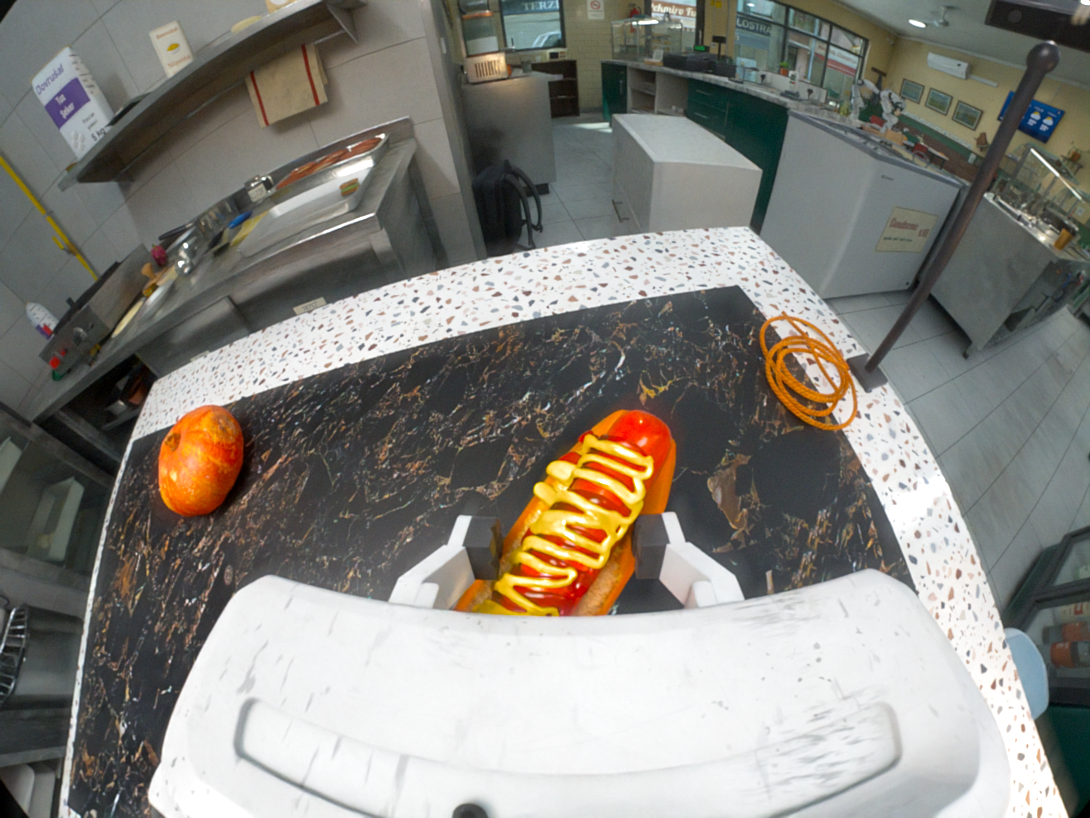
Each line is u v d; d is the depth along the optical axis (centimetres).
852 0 203.7
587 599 12.2
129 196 60.2
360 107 81.2
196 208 81.3
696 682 5.5
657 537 10.8
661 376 44.5
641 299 53.4
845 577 7.1
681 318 50.4
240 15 38.3
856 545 28.9
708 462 37.2
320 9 41.9
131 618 24.7
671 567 10.4
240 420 46.6
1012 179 77.1
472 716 5.2
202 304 54.2
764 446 37.5
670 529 11.0
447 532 35.1
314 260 62.7
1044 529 59.6
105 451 75.8
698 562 9.5
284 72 56.9
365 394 47.0
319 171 71.4
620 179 137.2
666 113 239.5
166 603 27.6
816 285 150.1
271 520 36.3
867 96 381.0
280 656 5.6
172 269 62.3
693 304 52.1
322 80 65.7
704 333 48.4
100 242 63.4
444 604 9.3
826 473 34.4
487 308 55.2
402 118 87.5
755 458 36.8
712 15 303.4
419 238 106.6
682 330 49.0
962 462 93.5
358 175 68.8
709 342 47.3
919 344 135.0
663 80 226.1
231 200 78.8
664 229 102.0
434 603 8.6
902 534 28.3
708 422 40.1
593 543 10.9
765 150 154.1
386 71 74.1
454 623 7.3
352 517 36.5
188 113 53.4
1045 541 56.6
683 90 234.4
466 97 170.5
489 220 172.5
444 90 85.0
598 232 201.6
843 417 38.5
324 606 7.3
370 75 73.5
